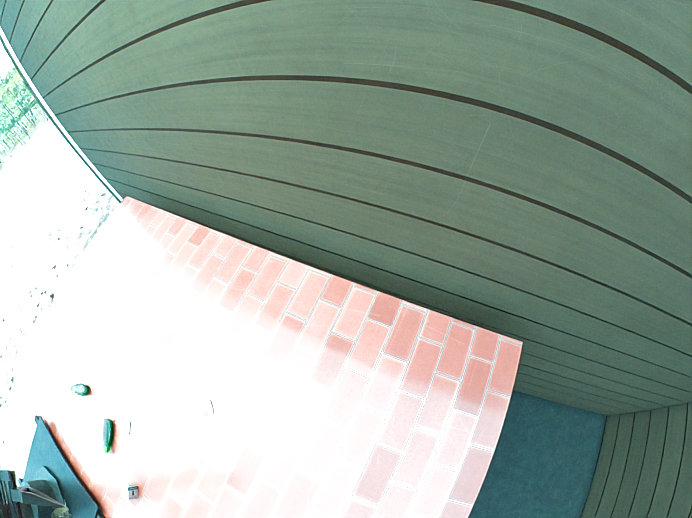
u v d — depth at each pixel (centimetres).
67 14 22.1
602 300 38.7
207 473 40.2
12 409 41.2
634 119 16.0
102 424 43.7
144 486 37.3
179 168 63.2
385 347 51.9
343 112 32.6
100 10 22.5
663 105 12.9
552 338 58.0
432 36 20.2
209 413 46.4
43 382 47.9
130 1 21.6
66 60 35.0
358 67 26.2
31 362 51.0
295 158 44.0
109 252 70.6
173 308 58.9
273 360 51.9
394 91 27.3
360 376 49.4
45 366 50.6
